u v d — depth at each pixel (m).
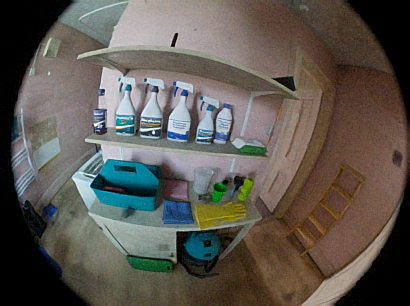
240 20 0.441
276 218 1.524
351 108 0.652
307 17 0.354
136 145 0.418
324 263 0.480
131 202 0.425
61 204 0.574
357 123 0.593
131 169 0.615
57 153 0.753
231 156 0.541
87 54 0.163
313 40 0.539
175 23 0.394
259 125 0.759
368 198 0.339
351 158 0.676
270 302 0.317
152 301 0.289
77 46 0.524
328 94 0.889
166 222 0.446
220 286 0.578
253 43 0.525
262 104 0.703
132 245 0.486
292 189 1.381
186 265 0.746
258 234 1.237
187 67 0.418
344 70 0.607
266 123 0.767
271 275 0.651
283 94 0.455
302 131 1.323
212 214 0.547
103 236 0.680
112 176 0.468
